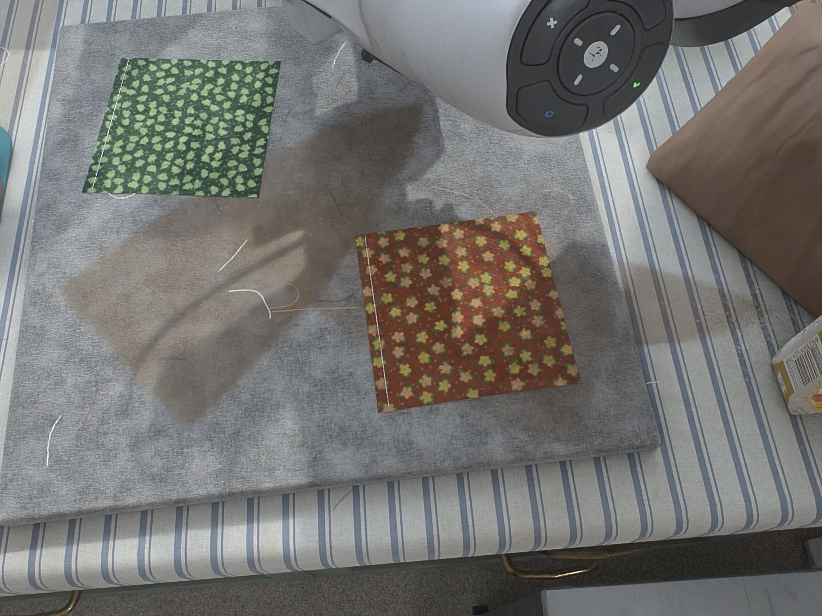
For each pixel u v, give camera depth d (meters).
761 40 0.517
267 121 0.474
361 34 0.364
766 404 0.400
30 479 0.375
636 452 0.390
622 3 0.259
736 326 0.421
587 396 0.390
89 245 0.435
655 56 0.273
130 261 0.430
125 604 1.195
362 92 0.484
